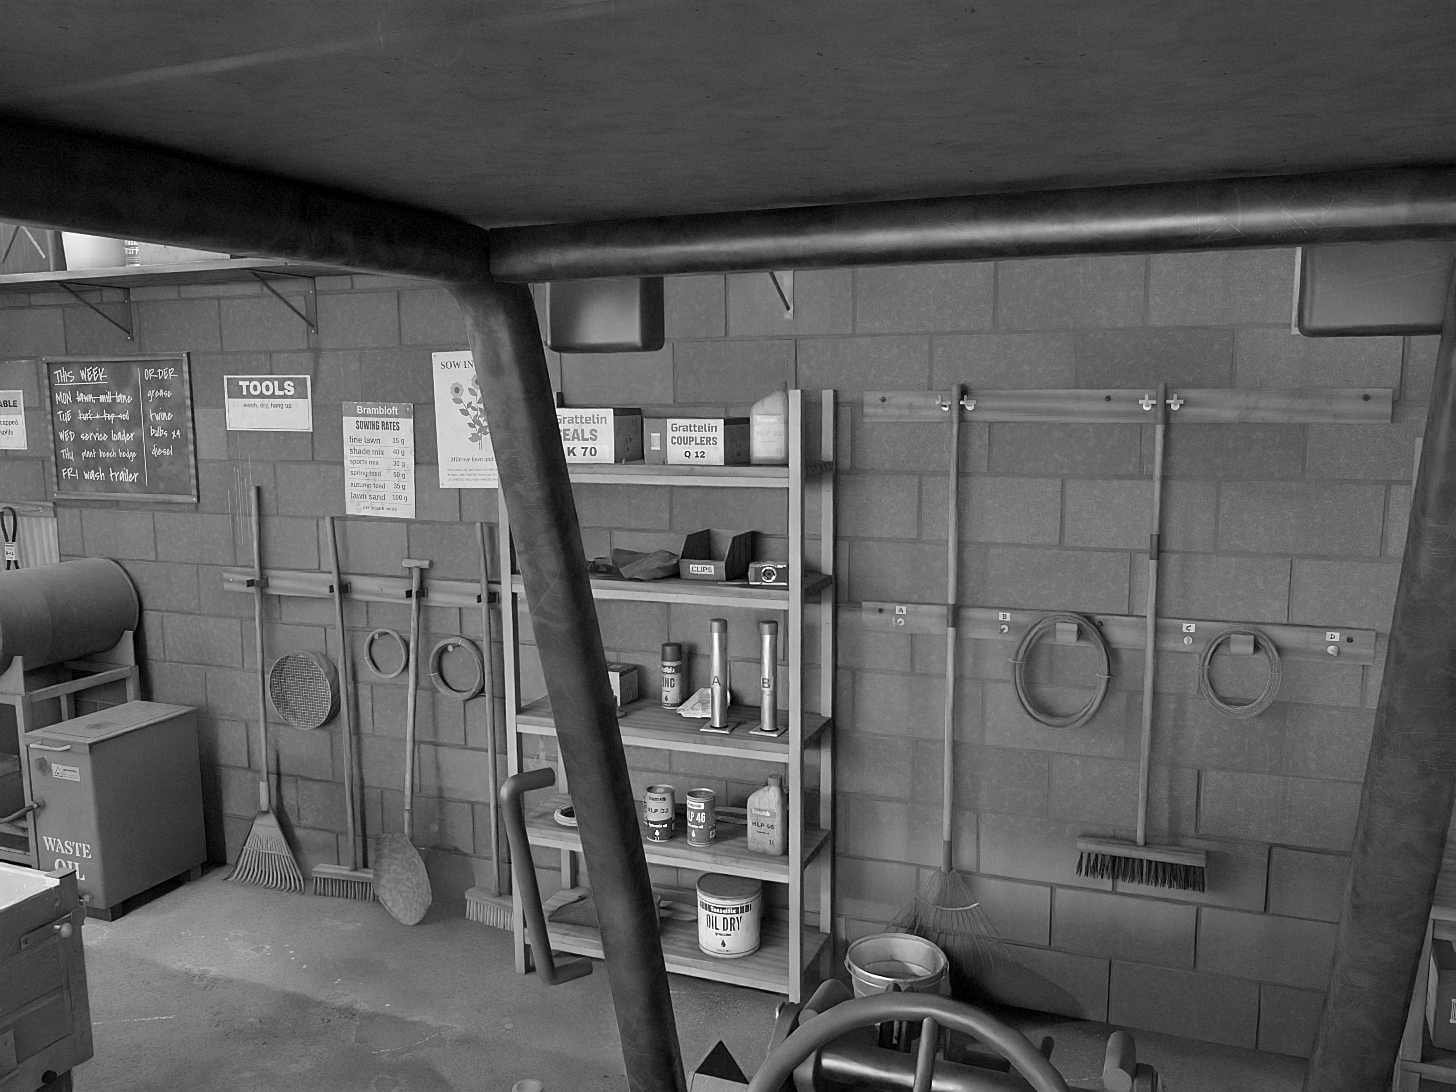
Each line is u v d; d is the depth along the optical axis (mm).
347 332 4061
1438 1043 2767
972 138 679
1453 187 733
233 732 4512
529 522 1114
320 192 805
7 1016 2246
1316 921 3155
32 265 4235
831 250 886
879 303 3364
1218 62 522
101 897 4061
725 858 3398
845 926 3670
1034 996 3471
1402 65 528
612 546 3796
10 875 2413
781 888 3731
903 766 3525
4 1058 2234
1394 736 902
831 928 3654
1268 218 774
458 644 4015
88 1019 2413
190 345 4331
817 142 687
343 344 4074
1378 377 2923
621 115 616
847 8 446
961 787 3467
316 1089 3107
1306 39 488
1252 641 2990
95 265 4090
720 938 3478
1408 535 871
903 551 3437
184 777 4373
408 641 4143
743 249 911
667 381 3641
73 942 2373
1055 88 567
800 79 548
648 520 3729
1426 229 745
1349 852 3101
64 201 617
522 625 3958
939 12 451
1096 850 3245
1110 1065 1177
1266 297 2993
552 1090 3098
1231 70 536
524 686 3988
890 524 3440
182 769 4363
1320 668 3063
